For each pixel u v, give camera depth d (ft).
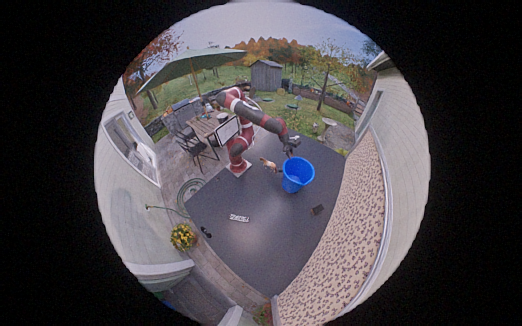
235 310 1.307
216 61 4.398
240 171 3.375
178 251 2.760
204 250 3.421
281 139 2.175
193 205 2.671
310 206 2.647
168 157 7.416
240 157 3.050
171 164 6.831
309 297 0.658
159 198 4.492
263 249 2.007
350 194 2.052
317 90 17.736
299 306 0.558
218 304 1.577
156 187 4.892
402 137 1.598
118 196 1.206
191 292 1.699
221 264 3.097
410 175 0.971
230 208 2.675
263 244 2.086
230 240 2.131
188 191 5.363
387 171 0.951
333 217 2.222
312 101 16.757
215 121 5.904
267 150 4.102
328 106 15.708
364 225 0.994
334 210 2.422
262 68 16.952
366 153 2.066
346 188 2.461
